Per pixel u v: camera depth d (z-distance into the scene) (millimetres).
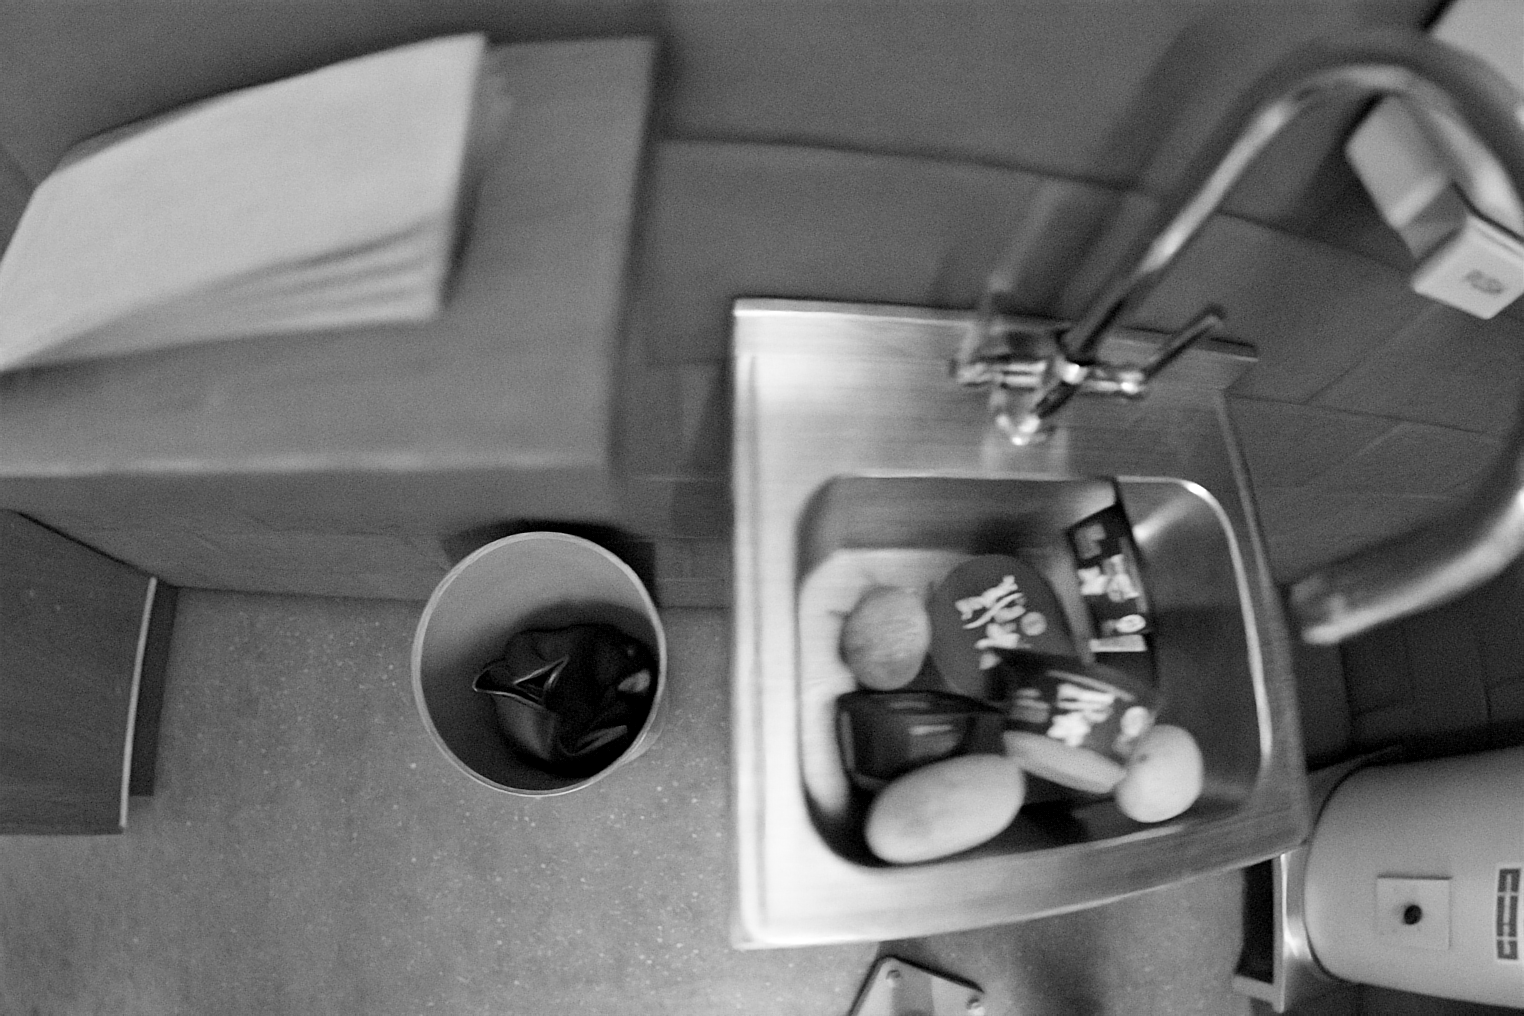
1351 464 654
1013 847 366
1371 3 172
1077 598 418
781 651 381
